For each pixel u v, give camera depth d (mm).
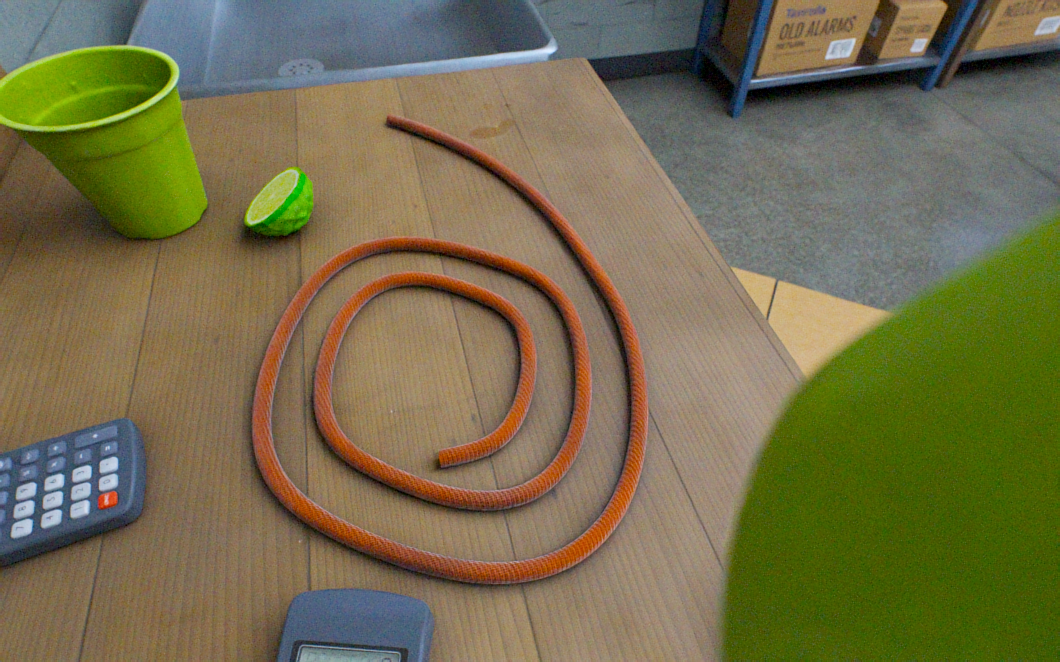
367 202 517
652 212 516
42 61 433
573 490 347
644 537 330
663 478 353
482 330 425
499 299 430
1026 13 2378
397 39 1054
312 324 425
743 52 2304
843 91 2486
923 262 1809
